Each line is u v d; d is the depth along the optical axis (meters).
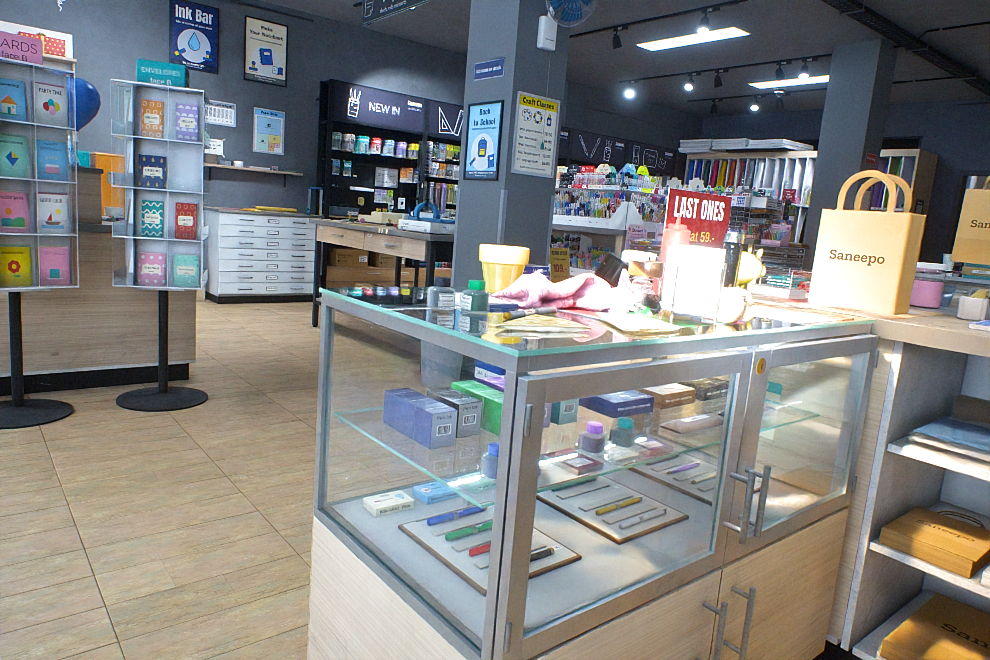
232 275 6.336
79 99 3.238
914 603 1.796
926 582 1.878
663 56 7.668
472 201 4.024
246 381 3.827
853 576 1.575
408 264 8.202
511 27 3.692
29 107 2.747
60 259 2.913
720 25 6.346
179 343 3.682
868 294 1.616
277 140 7.098
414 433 1.147
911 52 6.716
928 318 1.576
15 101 2.700
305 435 3.030
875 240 1.600
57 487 2.322
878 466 1.523
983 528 1.574
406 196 8.083
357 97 7.221
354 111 7.228
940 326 1.431
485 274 1.358
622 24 6.557
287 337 5.110
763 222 6.986
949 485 1.825
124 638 1.579
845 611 1.592
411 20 7.034
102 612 1.668
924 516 1.617
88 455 2.614
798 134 10.254
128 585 1.789
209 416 3.180
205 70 6.542
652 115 10.698
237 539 2.073
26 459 2.531
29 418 2.911
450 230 4.312
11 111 2.691
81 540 1.996
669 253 1.103
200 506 2.268
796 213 9.659
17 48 2.702
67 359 3.359
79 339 3.376
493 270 1.339
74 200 3.278
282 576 1.890
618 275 1.539
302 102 7.202
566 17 3.860
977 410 1.664
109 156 4.188
